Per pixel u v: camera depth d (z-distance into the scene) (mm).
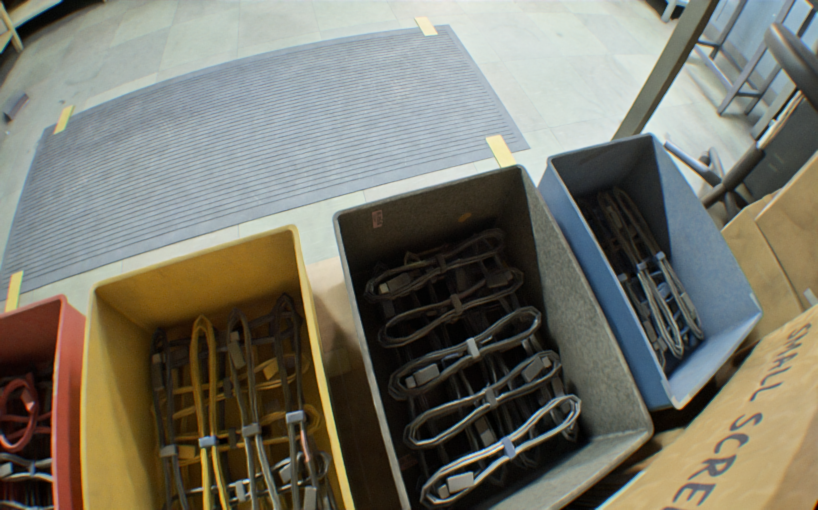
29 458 280
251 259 399
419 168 831
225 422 393
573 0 1493
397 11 1224
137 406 351
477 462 399
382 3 1250
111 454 275
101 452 260
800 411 151
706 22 443
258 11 1177
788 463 121
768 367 269
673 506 189
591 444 379
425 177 822
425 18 1205
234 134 843
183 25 1123
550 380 407
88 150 784
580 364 407
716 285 459
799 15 1023
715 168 847
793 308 386
